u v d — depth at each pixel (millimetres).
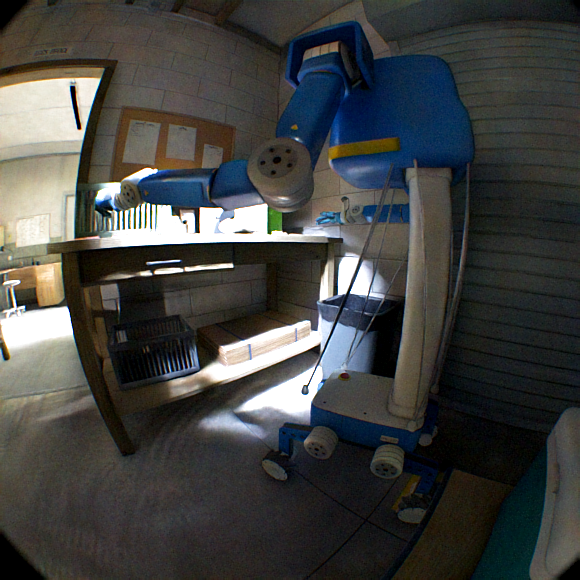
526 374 629
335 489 571
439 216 433
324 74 301
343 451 750
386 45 881
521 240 638
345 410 581
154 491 463
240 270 1660
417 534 268
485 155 682
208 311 1509
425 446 706
